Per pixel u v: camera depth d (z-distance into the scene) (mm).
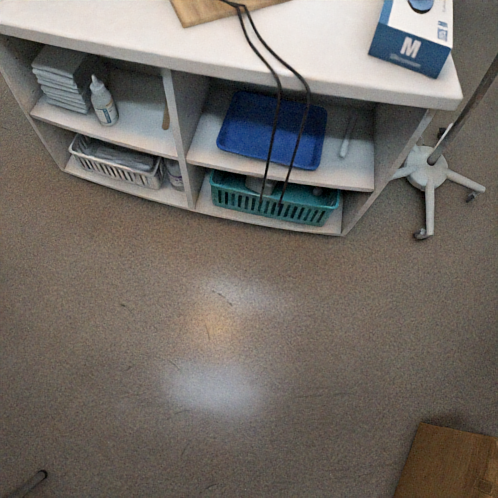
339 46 574
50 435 506
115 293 892
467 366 610
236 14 640
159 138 870
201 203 1040
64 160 1113
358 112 918
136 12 648
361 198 829
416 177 1073
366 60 548
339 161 807
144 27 615
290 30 606
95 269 949
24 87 887
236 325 826
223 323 832
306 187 1069
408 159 1134
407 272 903
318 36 593
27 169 1218
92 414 580
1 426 492
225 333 807
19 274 896
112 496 394
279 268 967
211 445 534
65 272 928
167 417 596
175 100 683
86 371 683
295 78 533
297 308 859
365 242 1009
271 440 541
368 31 602
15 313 788
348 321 807
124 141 860
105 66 1060
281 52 565
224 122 878
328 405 608
